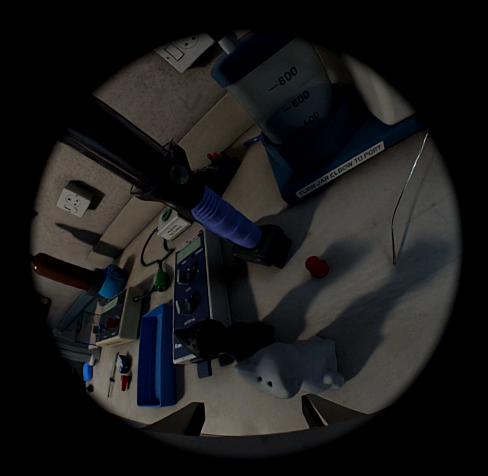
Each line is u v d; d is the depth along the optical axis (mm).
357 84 188
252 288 266
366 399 139
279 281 244
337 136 210
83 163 476
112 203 603
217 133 471
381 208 197
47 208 554
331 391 159
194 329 152
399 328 147
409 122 180
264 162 370
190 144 482
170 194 143
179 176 136
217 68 165
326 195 250
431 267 148
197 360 236
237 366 107
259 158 387
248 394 207
